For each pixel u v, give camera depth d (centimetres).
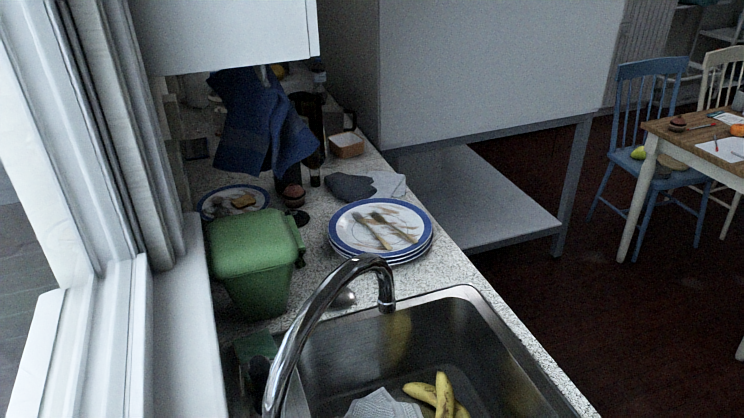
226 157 119.4
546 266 260.4
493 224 251.9
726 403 191.3
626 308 234.1
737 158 195.1
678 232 282.4
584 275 253.9
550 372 93.0
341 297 109.6
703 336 219.0
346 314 105.8
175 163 103.0
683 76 434.7
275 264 94.6
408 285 113.6
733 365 205.9
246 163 122.4
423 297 109.9
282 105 110.8
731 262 259.9
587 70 206.9
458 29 178.3
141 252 82.0
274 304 103.0
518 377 95.2
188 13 83.6
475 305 107.5
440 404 102.9
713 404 191.0
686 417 186.7
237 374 93.7
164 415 63.5
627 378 201.7
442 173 296.4
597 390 197.3
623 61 396.1
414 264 119.8
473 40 182.4
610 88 405.6
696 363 207.1
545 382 90.8
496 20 181.5
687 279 249.8
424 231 124.7
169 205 84.9
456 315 112.2
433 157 268.5
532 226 249.8
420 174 271.2
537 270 257.9
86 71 66.9
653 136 223.7
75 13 64.2
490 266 261.3
